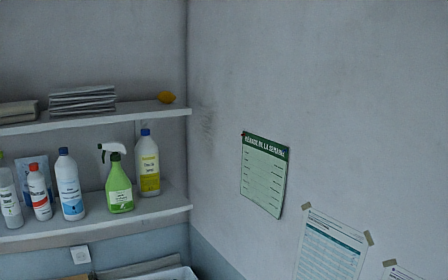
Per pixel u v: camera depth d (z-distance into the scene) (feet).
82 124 2.702
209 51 3.469
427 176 1.412
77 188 2.961
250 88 2.866
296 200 2.470
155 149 3.623
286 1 2.259
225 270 3.783
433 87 1.326
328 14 1.917
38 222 2.827
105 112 2.967
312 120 2.221
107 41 3.436
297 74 2.296
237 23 2.906
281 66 2.445
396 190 1.616
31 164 2.786
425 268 1.391
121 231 4.122
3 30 2.666
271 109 2.634
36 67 3.030
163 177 4.296
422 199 1.445
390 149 1.642
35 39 2.934
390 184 1.656
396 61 1.521
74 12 3.110
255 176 2.948
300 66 2.254
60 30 3.078
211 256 4.112
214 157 3.664
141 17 3.581
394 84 1.562
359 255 1.888
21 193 3.221
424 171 1.430
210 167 3.788
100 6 3.263
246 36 2.807
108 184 3.158
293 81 2.347
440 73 1.270
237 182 3.270
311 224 2.324
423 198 1.438
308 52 2.156
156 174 3.697
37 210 2.827
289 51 2.334
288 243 2.606
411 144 1.503
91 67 3.412
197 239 4.476
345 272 2.004
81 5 3.131
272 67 2.546
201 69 3.696
